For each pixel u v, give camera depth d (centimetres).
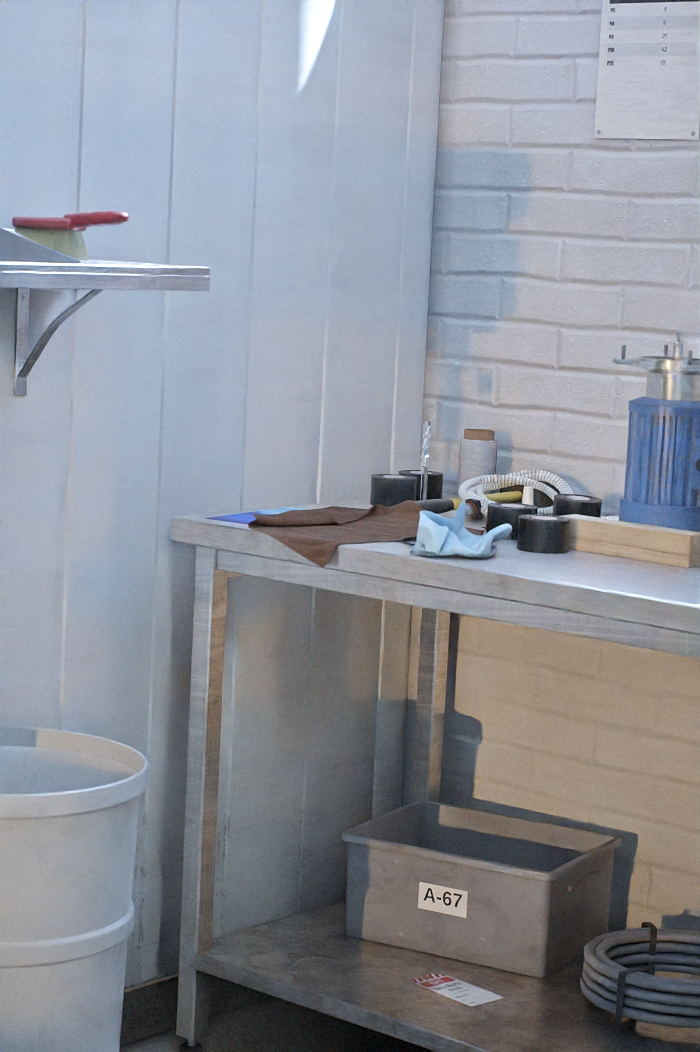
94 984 316.1
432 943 386.0
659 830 401.9
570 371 407.3
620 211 398.3
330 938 392.6
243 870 406.1
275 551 359.5
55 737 341.8
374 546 351.3
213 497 388.5
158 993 392.8
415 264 421.9
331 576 357.7
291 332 398.4
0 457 351.3
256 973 372.9
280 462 400.3
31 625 360.4
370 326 414.3
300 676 411.5
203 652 375.3
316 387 405.7
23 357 352.0
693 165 388.3
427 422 404.7
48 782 341.7
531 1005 363.8
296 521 367.0
